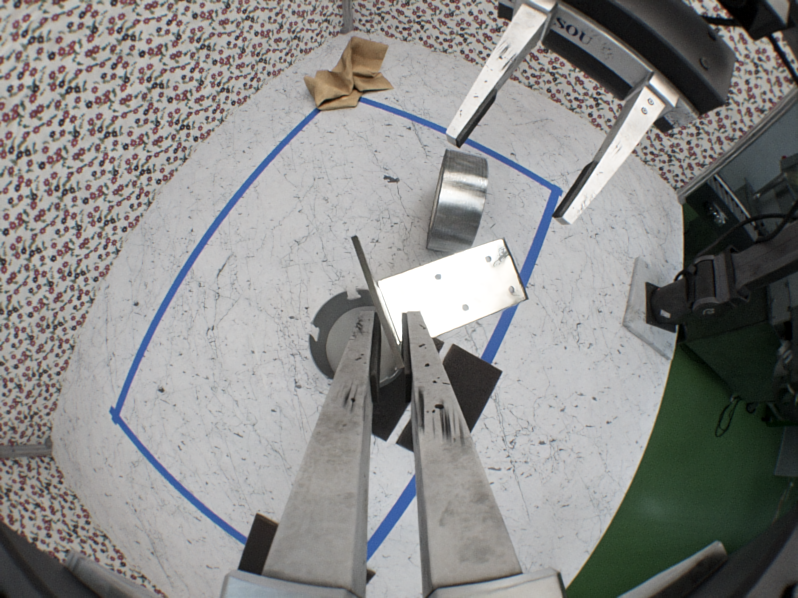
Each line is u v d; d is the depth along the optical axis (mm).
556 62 449
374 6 508
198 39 302
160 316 377
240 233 419
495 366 379
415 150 471
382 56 487
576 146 503
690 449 954
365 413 63
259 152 464
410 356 83
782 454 775
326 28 542
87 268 338
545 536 309
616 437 351
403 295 155
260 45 429
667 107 80
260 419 348
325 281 403
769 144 686
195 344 370
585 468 339
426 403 64
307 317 388
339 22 559
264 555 284
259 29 395
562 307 405
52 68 104
